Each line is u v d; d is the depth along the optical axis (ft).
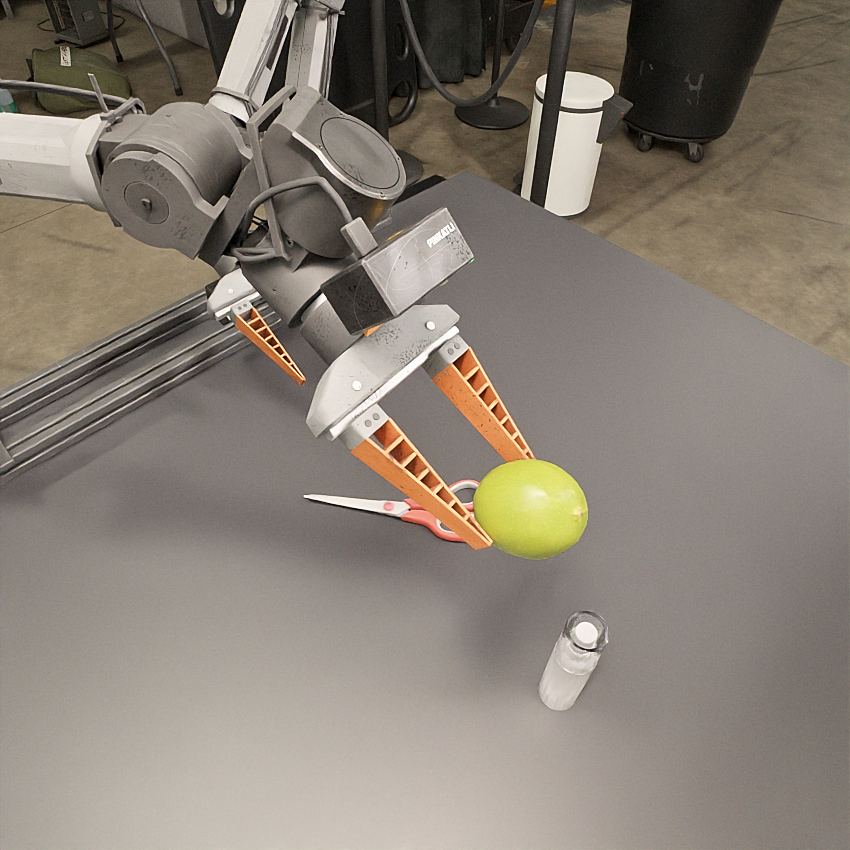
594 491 2.415
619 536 2.289
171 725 1.855
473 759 1.809
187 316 2.937
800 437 2.597
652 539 2.282
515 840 1.677
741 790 1.754
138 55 11.241
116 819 1.692
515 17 10.720
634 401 2.716
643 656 2.006
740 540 2.281
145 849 1.648
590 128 6.993
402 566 2.205
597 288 3.214
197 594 2.127
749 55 7.640
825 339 6.454
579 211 7.808
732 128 9.556
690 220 7.849
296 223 1.145
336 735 1.847
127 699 1.900
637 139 9.238
